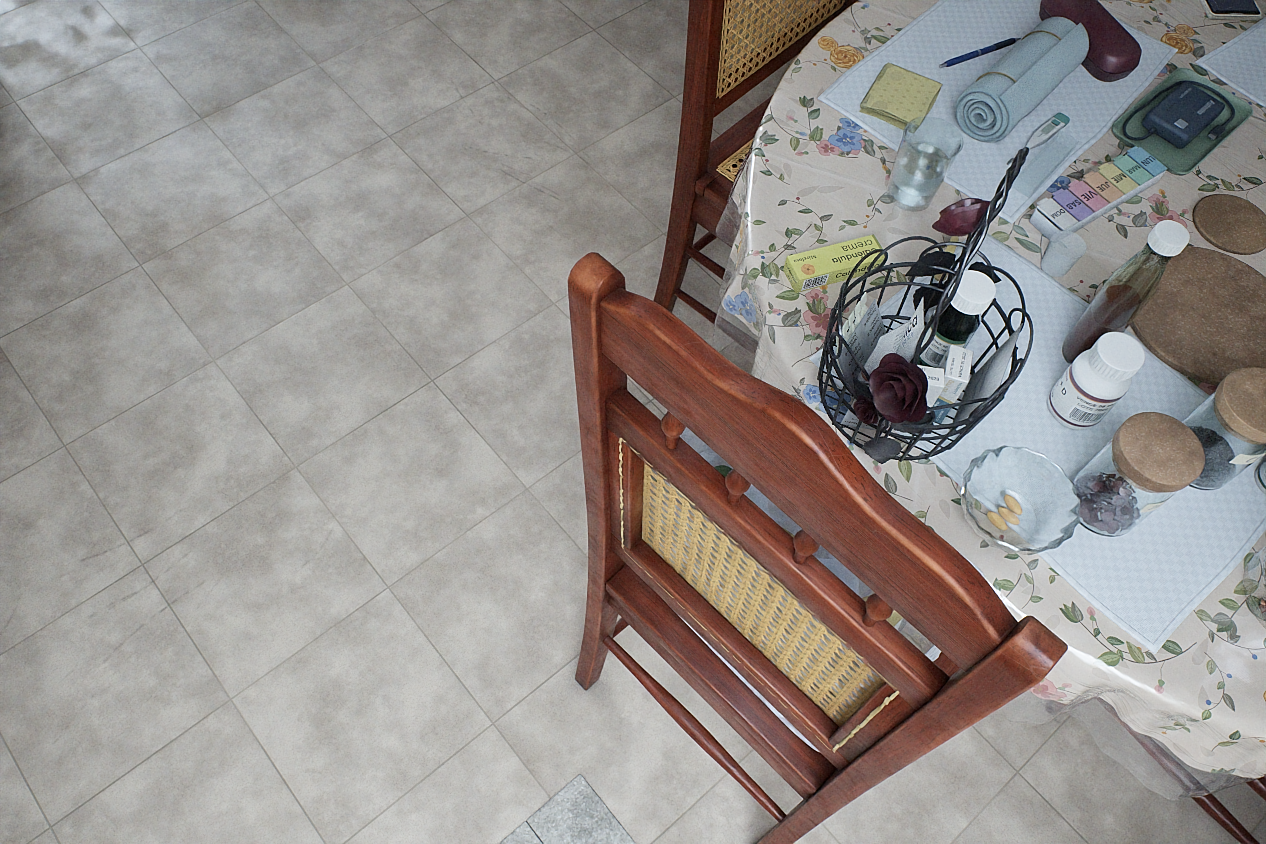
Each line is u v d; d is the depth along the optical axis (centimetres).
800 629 93.1
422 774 156.8
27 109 225.0
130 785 153.9
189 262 205.4
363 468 183.4
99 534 174.5
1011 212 119.6
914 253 116.0
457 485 182.5
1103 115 128.9
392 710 161.5
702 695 127.9
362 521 178.0
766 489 71.7
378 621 168.9
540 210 216.9
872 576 67.8
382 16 246.5
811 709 104.5
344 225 212.3
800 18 156.9
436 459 185.0
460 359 196.4
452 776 156.8
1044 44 124.5
